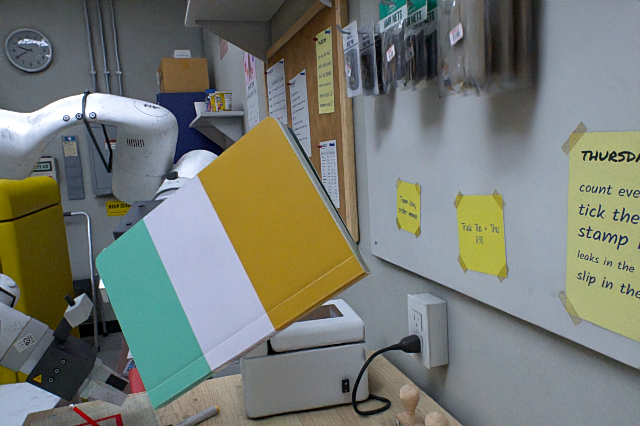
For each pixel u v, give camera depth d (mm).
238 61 2689
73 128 3994
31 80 3883
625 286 514
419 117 877
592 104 533
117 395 808
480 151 721
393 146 983
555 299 609
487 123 701
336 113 1284
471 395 836
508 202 674
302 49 1515
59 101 642
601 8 514
